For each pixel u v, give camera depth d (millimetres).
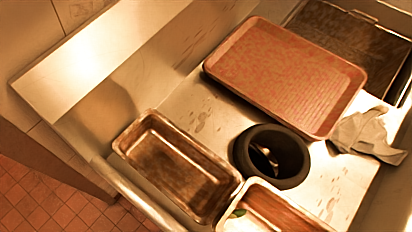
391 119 500
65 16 207
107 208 1287
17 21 175
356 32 719
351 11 699
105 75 257
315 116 490
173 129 432
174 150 477
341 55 743
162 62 364
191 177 455
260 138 504
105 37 241
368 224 405
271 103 504
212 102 521
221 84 539
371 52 732
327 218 424
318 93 512
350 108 511
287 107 499
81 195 1316
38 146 309
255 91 516
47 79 217
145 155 473
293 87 519
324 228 325
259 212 421
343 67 528
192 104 519
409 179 399
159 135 487
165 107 517
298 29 787
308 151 438
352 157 468
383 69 691
